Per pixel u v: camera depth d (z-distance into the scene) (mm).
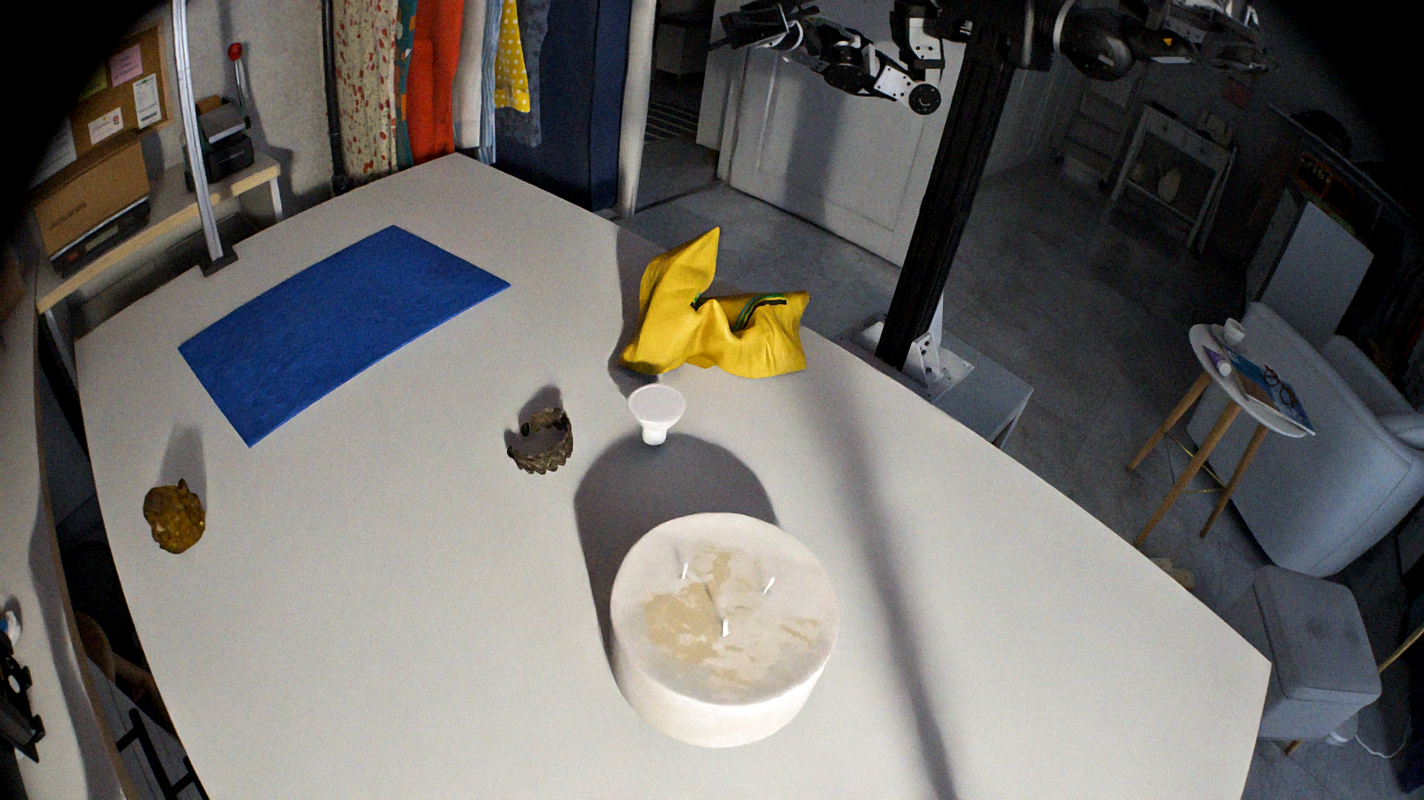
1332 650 1050
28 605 373
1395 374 2356
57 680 344
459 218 887
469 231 862
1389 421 1246
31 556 403
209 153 880
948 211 963
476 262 809
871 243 2500
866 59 882
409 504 554
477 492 572
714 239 689
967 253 2695
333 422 604
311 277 760
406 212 894
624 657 425
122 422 566
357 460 577
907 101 917
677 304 655
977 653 531
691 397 682
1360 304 2785
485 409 638
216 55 920
